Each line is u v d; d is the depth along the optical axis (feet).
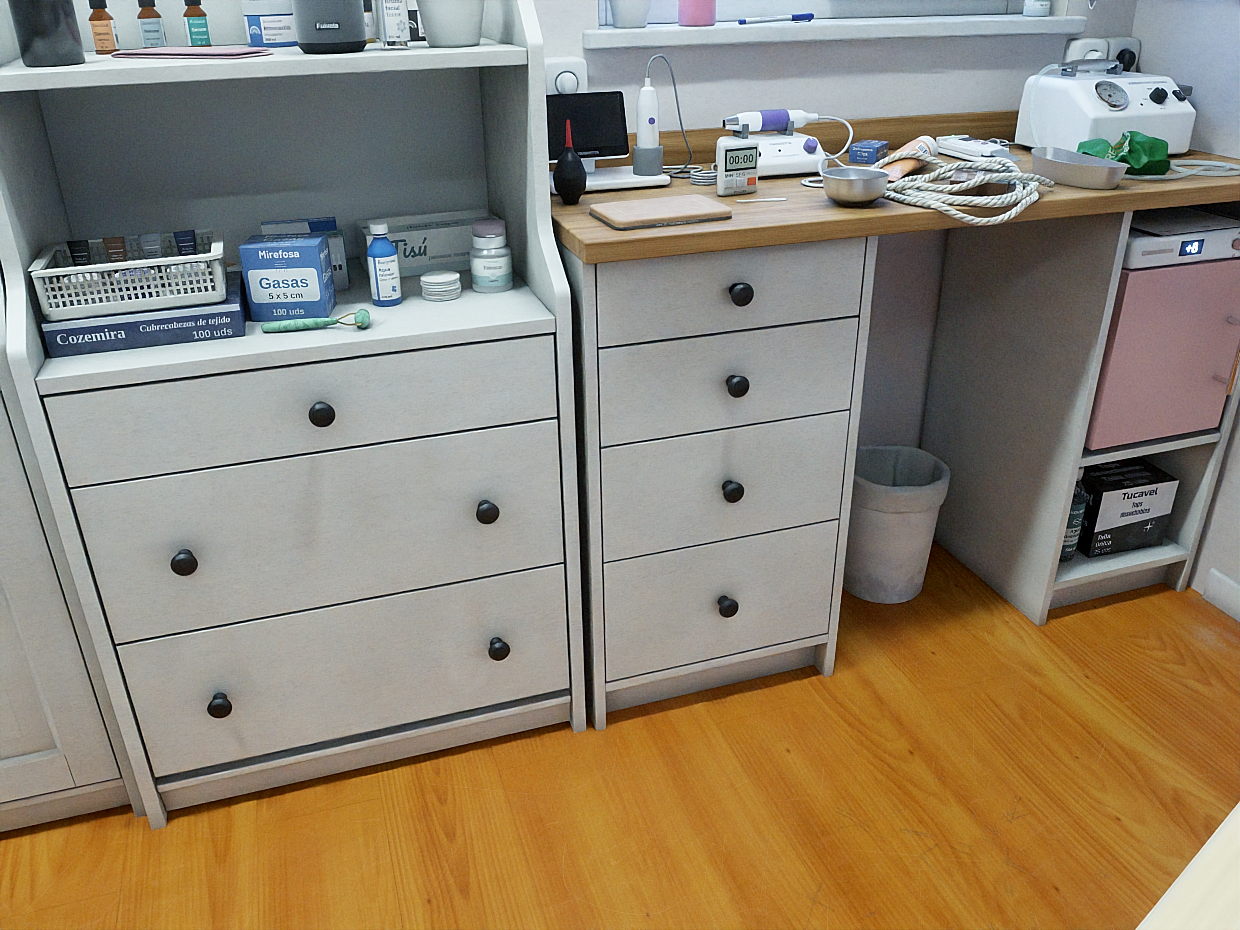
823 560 5.606
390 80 5.206
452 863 4.797
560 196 4.963
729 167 5.019
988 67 6.337
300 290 4.485
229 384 4.198
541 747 5.508
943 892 4.597
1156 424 6.003
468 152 5.486
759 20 5.776
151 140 4.974
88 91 4.798
